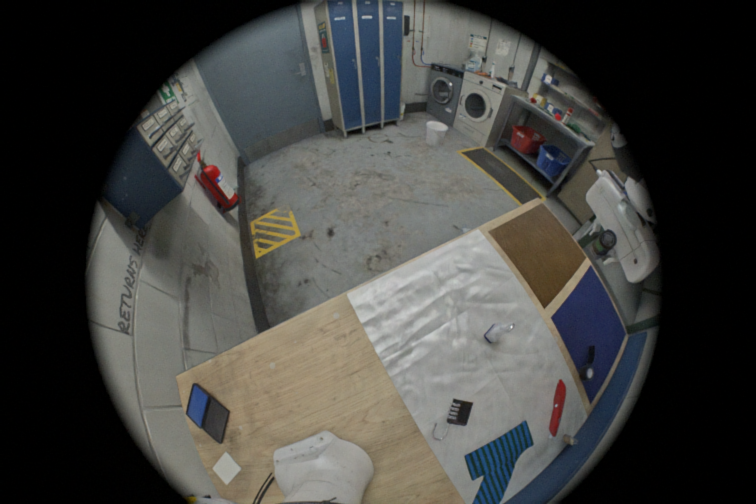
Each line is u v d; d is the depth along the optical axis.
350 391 0.366
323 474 0.205
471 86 1.626
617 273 0.427
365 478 0.247
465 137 2.287
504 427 0.305
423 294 0.442
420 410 0.342
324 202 1.766
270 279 1.462
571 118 1.136
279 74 1.381
